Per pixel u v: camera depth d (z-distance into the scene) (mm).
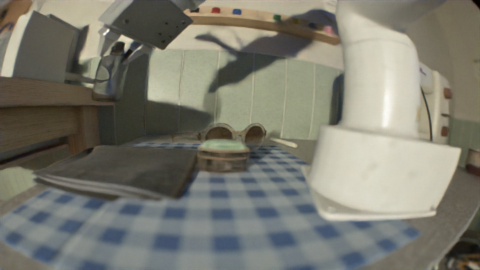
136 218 98
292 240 82
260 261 66
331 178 124
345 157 112
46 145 301
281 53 436
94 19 349
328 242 76
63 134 308
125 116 463
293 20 366
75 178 125
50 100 206
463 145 500
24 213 67
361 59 100
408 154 76
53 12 293
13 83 118
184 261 65
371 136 93
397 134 90
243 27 409
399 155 80
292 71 457
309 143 440
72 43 344
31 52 132
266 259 68
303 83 469
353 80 115
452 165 66
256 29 413
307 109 494
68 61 363
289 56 439
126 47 397
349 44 107
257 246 79
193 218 105
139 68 425
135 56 193
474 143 391
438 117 199
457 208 61
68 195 109
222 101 472
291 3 380
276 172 203
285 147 368
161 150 232
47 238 56
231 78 455
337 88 479
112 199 109
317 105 492
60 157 480
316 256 65
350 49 108
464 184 100
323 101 489
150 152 224
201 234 89
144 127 479
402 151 78
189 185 158
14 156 213
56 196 103
